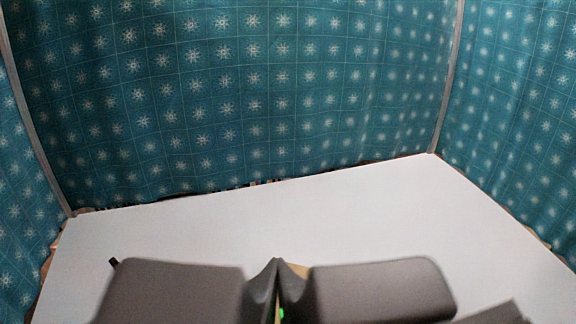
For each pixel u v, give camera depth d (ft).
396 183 2.788
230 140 2.443
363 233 2.150
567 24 1.201
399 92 2.749
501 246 1.835
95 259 1.737
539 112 1.730
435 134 3.271
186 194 3.413
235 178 2.674
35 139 1.601
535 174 1.873
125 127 1.981
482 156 2.591
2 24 1.045
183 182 2.539
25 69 1.369
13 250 1.182
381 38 2.374
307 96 2.417
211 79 2.086
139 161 2.200
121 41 1.633
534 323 1.106
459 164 3.046
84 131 1.886
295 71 2.260
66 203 2.050
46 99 1.575
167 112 2.108
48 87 1.526
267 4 1.877
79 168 2.009
